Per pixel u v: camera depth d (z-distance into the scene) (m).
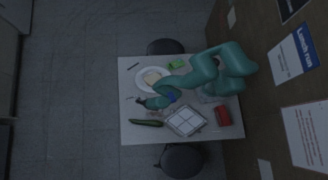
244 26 1.298
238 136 1.342
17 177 1.933
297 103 0.852
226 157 1.887
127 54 2.277
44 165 1.964
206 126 1.355
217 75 0.843
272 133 1.064
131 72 1.445
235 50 0.823
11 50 2.038
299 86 0.832
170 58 1.477
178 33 2.355
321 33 0.702
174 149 1.592
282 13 0.904
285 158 0.967
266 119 1.114
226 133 1.345
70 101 2.129
